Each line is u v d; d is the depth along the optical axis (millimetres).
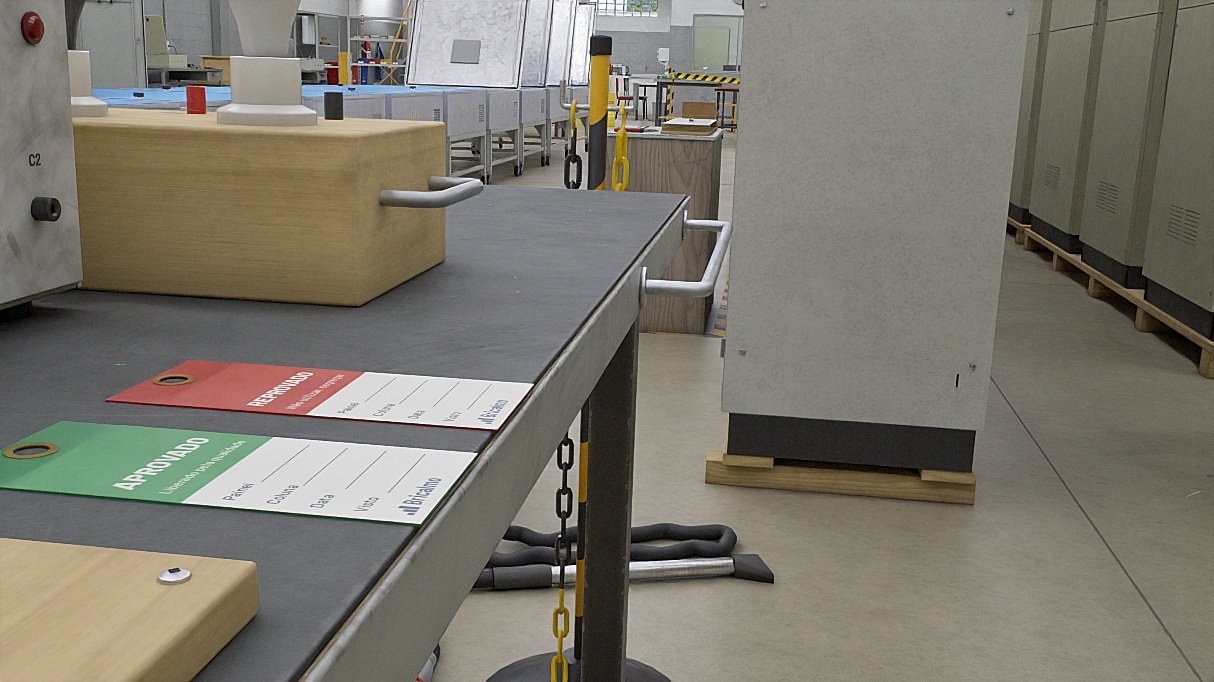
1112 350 4402
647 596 2197
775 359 2691
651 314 4431
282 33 704
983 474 2951
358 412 472
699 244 4349
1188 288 4247
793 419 2715
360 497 380
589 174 1594
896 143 2550
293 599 309
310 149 661
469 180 790
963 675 1945
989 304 2596
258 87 698
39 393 487
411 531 358
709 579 2280
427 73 10628
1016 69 2483
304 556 336
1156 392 3812
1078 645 2063
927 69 2508
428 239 803
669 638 2037
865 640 2054
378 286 706
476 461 434
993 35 2475
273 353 566
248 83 698
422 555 354
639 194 1365
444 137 825
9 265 580
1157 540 2558
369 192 680
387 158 708
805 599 2208
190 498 374
